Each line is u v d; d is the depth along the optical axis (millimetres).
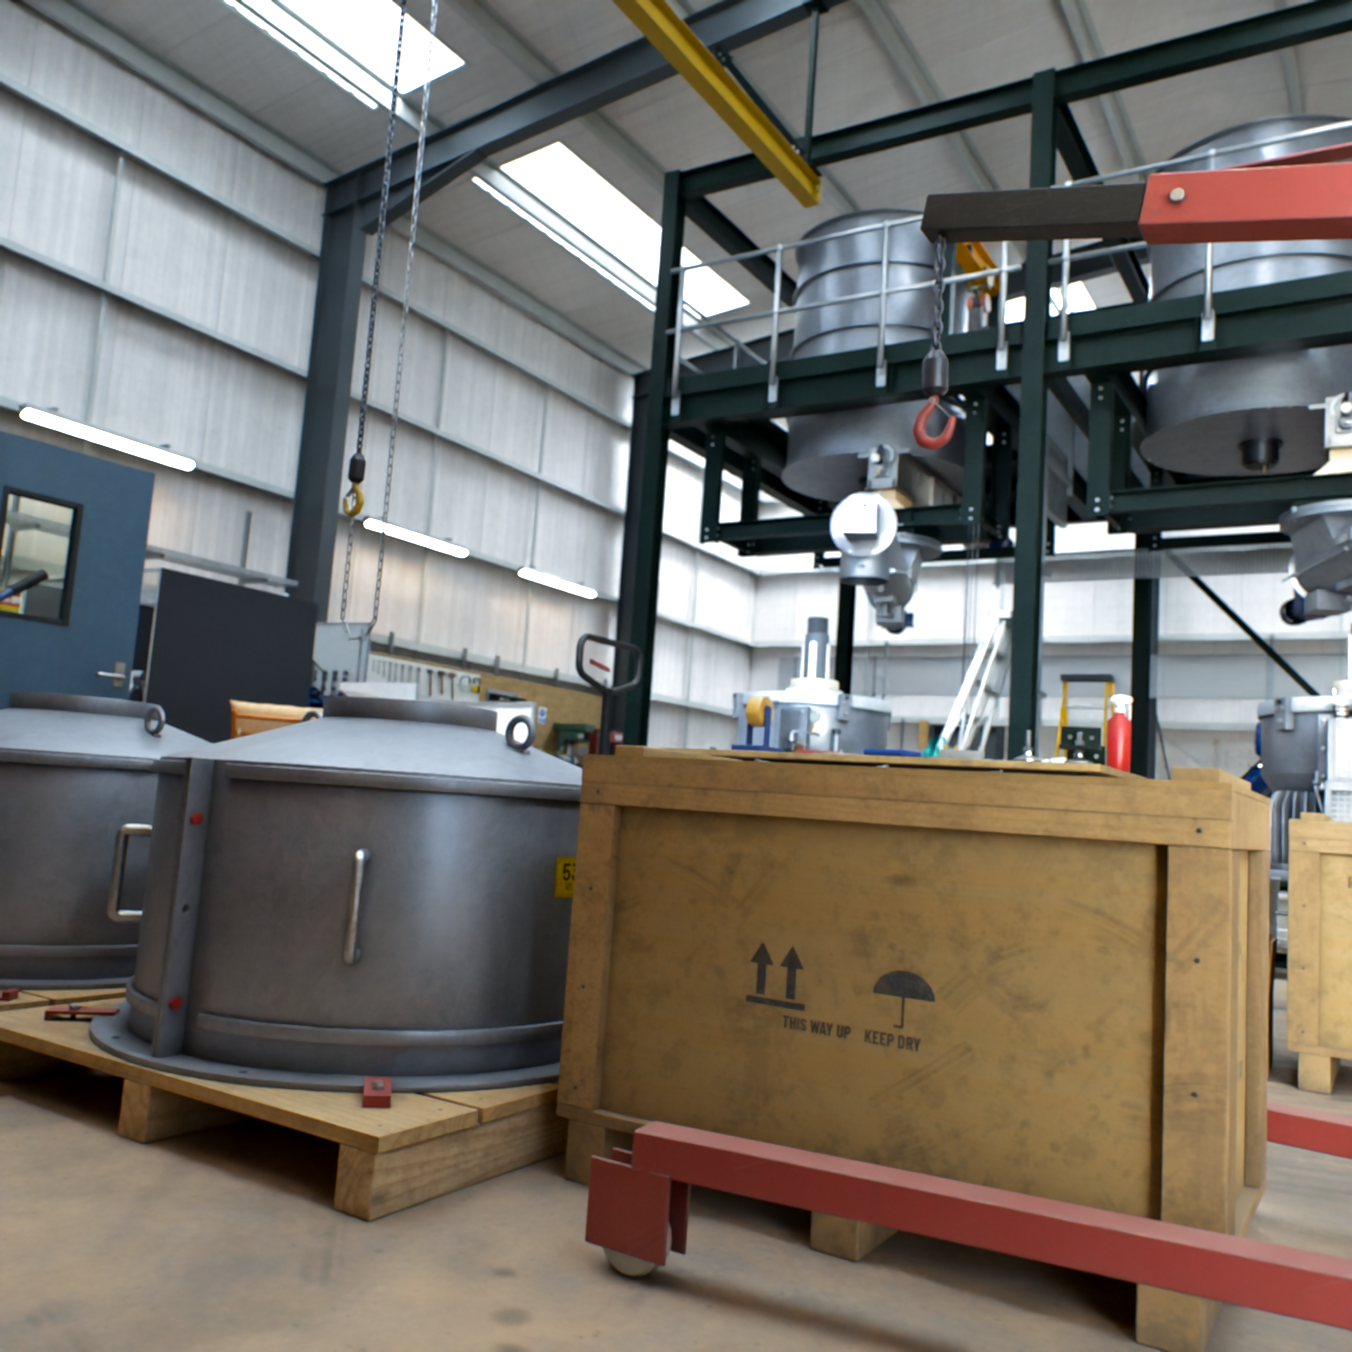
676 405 10009
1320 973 2911
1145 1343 1372
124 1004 2315
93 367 10200
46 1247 1437
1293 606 8447
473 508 14497
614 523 17072
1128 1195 1420
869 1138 1597
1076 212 1801
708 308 15740
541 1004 2037
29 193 9843
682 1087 1758
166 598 6810
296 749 2022
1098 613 17578
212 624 7070
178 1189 1665
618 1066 1821
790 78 11152
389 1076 1886
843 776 1664
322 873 1910
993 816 1545
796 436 10228
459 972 1944
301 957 1897
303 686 7647
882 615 9325
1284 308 7651
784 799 1708
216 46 10576
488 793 1975
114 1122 1957
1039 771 3369
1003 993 1528
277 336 11988
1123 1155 1429
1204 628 16774
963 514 8922
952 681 17938
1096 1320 1434
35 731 2663
